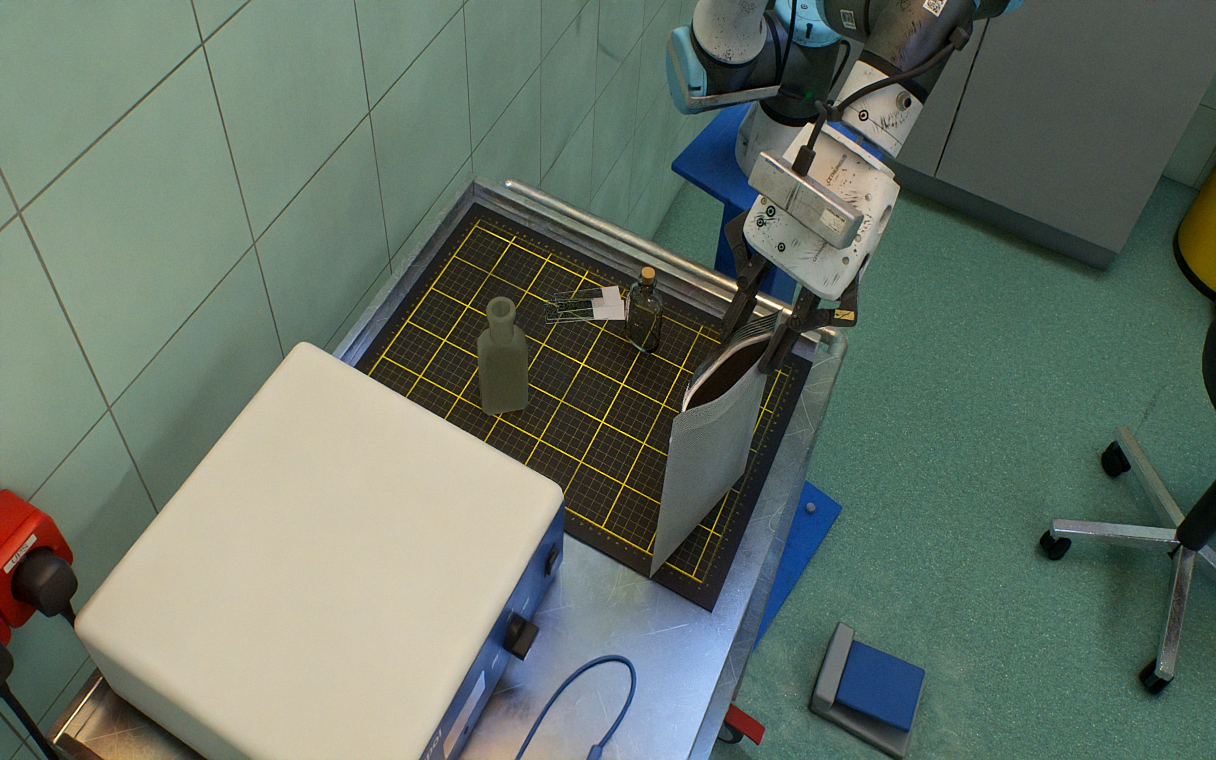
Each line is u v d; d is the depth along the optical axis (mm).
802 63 1246
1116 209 2304
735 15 1141
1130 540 1952
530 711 914
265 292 1056
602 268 1207
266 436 912
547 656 943
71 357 834
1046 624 1960
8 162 718
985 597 1985
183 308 944
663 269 1188
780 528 1364
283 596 829
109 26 760
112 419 904
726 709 1496
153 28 800
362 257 1216
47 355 810
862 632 1931
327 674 796
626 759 895
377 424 926
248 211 986
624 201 2148
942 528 2065
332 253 1151
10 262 747
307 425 921
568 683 928
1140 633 1960
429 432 924
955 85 2307
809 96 1284
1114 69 2119
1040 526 2079
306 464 898
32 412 815
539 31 1471
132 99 804
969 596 1984
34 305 781
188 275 935
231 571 839
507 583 850
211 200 930
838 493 2097
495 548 864
